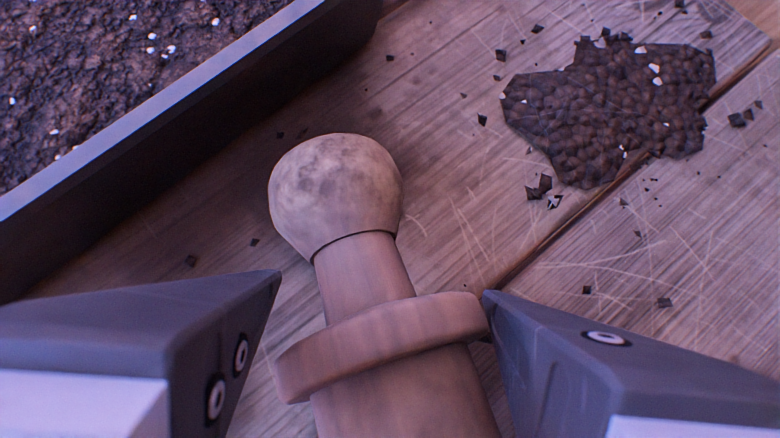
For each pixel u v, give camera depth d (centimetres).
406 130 15.8
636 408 5.2
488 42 17.0
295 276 14.2
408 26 17.2
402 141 15.7
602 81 16.1
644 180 15.2
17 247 11.1
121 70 11.4
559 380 6.7
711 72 16.6
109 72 11.4
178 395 5.1
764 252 14.8
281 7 12.2
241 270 14.2
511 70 16.7
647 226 15.0
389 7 17.2
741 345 13.9
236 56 10.7
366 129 15.6
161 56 11.5
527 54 16.9
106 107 11.1
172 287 7.6
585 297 14.2
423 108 16.1
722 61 17.0
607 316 14.1
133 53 11.5
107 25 11.9
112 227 13.7
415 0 17.4
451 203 15.1
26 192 9.5
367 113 15.8
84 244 13.4
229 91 12.1
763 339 14.0
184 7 12.1
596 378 5.6
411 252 14.5
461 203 15.1
